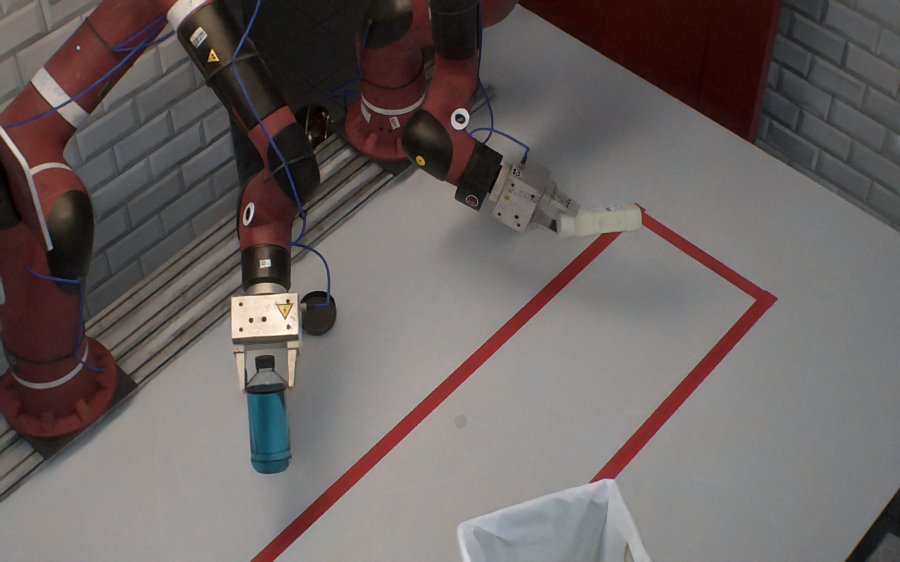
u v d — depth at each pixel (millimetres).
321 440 2295
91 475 2256
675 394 2346
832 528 2169
